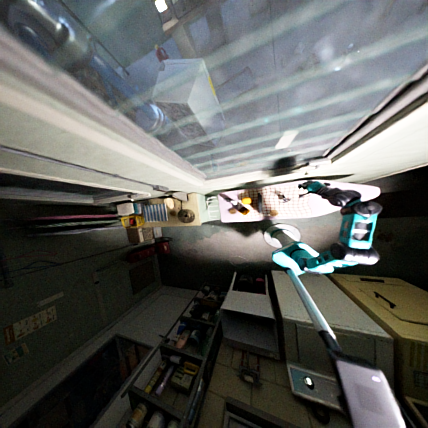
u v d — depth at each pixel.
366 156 0.610
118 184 0.777
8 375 1.032
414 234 1.352
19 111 0.245
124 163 0.499
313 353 0.974
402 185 1.339
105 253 1.760
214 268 2.206
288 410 0.880
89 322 1.532
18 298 1.107
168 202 1.197
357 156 0.600
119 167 0.533
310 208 0.904
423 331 0.821
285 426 0.805
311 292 1.308
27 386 1.107
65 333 1.343
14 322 1.079
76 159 0.442
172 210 1.294
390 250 1.429
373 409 0.279
